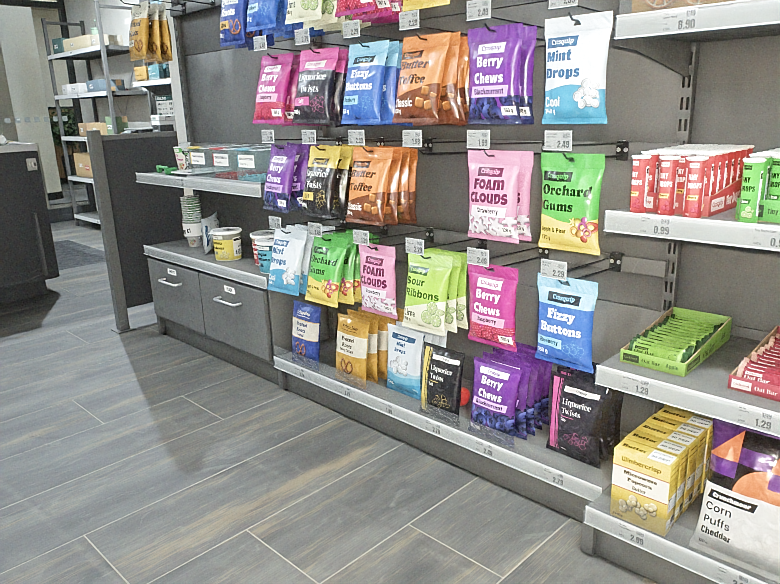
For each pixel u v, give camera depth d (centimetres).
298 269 225.5
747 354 147.1
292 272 225.4
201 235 304.6
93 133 306.7
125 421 235.6
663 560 144.7
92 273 457.7
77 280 439.7
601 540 155.3
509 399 176.4
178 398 253.1
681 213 128.6
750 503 127.4
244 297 255.5
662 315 160.0
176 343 313.3
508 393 176.4
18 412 245.8
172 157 338.1
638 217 128.9
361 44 181.9
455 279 184.1
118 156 318.4
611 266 173.3
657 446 144.7
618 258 171.4
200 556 162.8
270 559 160.8
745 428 131.2
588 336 153.7
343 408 232.1
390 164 191.7
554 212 151.0
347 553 162.0
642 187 129.4
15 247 387.6
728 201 131.7
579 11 168.8
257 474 198.5
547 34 145.2
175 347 308.1
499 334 171.1
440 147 205.8
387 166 187.3
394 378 214.0
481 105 159.3
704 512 134.1
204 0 279.0
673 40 143.1
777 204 116.5
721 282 158.6
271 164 223.3
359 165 193.8
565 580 150.4
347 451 209.9
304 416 234.7
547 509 176.7
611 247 176.8
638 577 150.5
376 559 159.5
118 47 542.9
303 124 219.8
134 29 276.8
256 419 233.7
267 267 248.9
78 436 225.8
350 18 198.9
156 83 520.4
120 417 238.9
